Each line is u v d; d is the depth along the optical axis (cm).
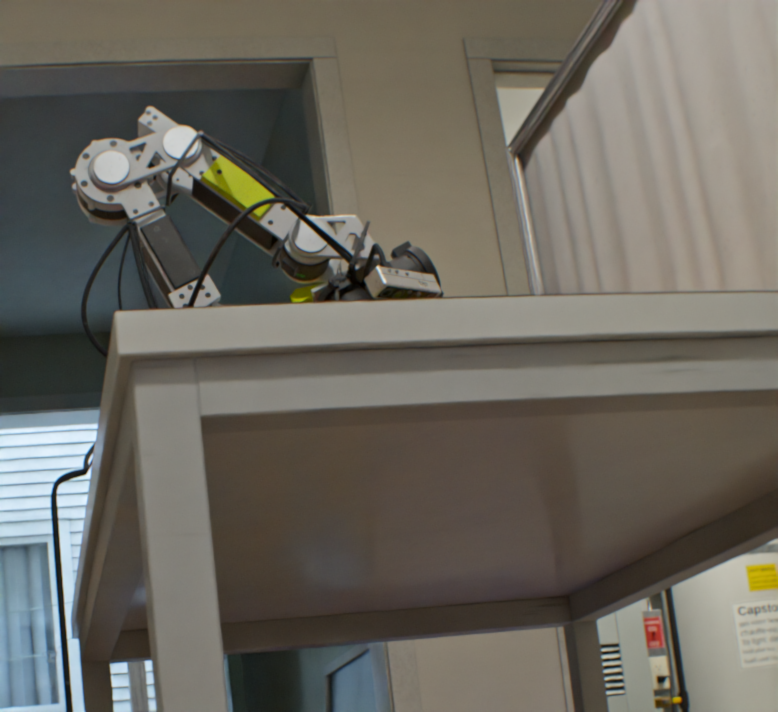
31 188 450.0
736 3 178.1
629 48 212.1
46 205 463.4
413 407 105.8
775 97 172.0
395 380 105.6
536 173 256.6
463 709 289.1
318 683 416.9
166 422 102.8
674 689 581.1
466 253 311.2
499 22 325.8
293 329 104.4
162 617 99.7
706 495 170.0
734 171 185.3
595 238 232.5
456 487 153.3
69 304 551.1
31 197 456.4
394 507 160.1
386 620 236.0
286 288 424.0
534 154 256.4
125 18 313.8
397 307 105.8
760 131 175.9
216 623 100.1
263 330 104.1
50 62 307.9
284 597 213.3
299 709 448.6
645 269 215.3
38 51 308.2
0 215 467.0
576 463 147.6
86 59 309.1
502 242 311.7
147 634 230.7
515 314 107.0
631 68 212.3
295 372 104.8
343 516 162.2
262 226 161.8
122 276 529.1
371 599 223.3
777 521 170.0
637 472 154.3
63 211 469.2
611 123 221.9
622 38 214.3
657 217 209.6
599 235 231.3
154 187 458.5
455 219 312.7
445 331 105.9
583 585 231.2
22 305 547.0
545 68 327.1
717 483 163.8
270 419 105.4
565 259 246.4
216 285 546.8
